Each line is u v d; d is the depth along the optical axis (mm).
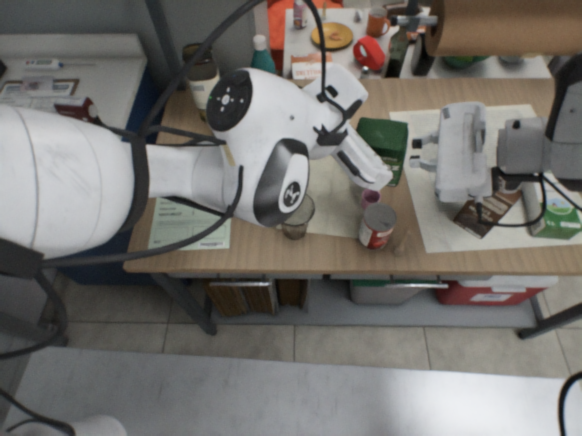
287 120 410
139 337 1715
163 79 1343
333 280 1657
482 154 589
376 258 922
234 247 945
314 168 1067
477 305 1587
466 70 1506
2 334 1351
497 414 719
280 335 1707
